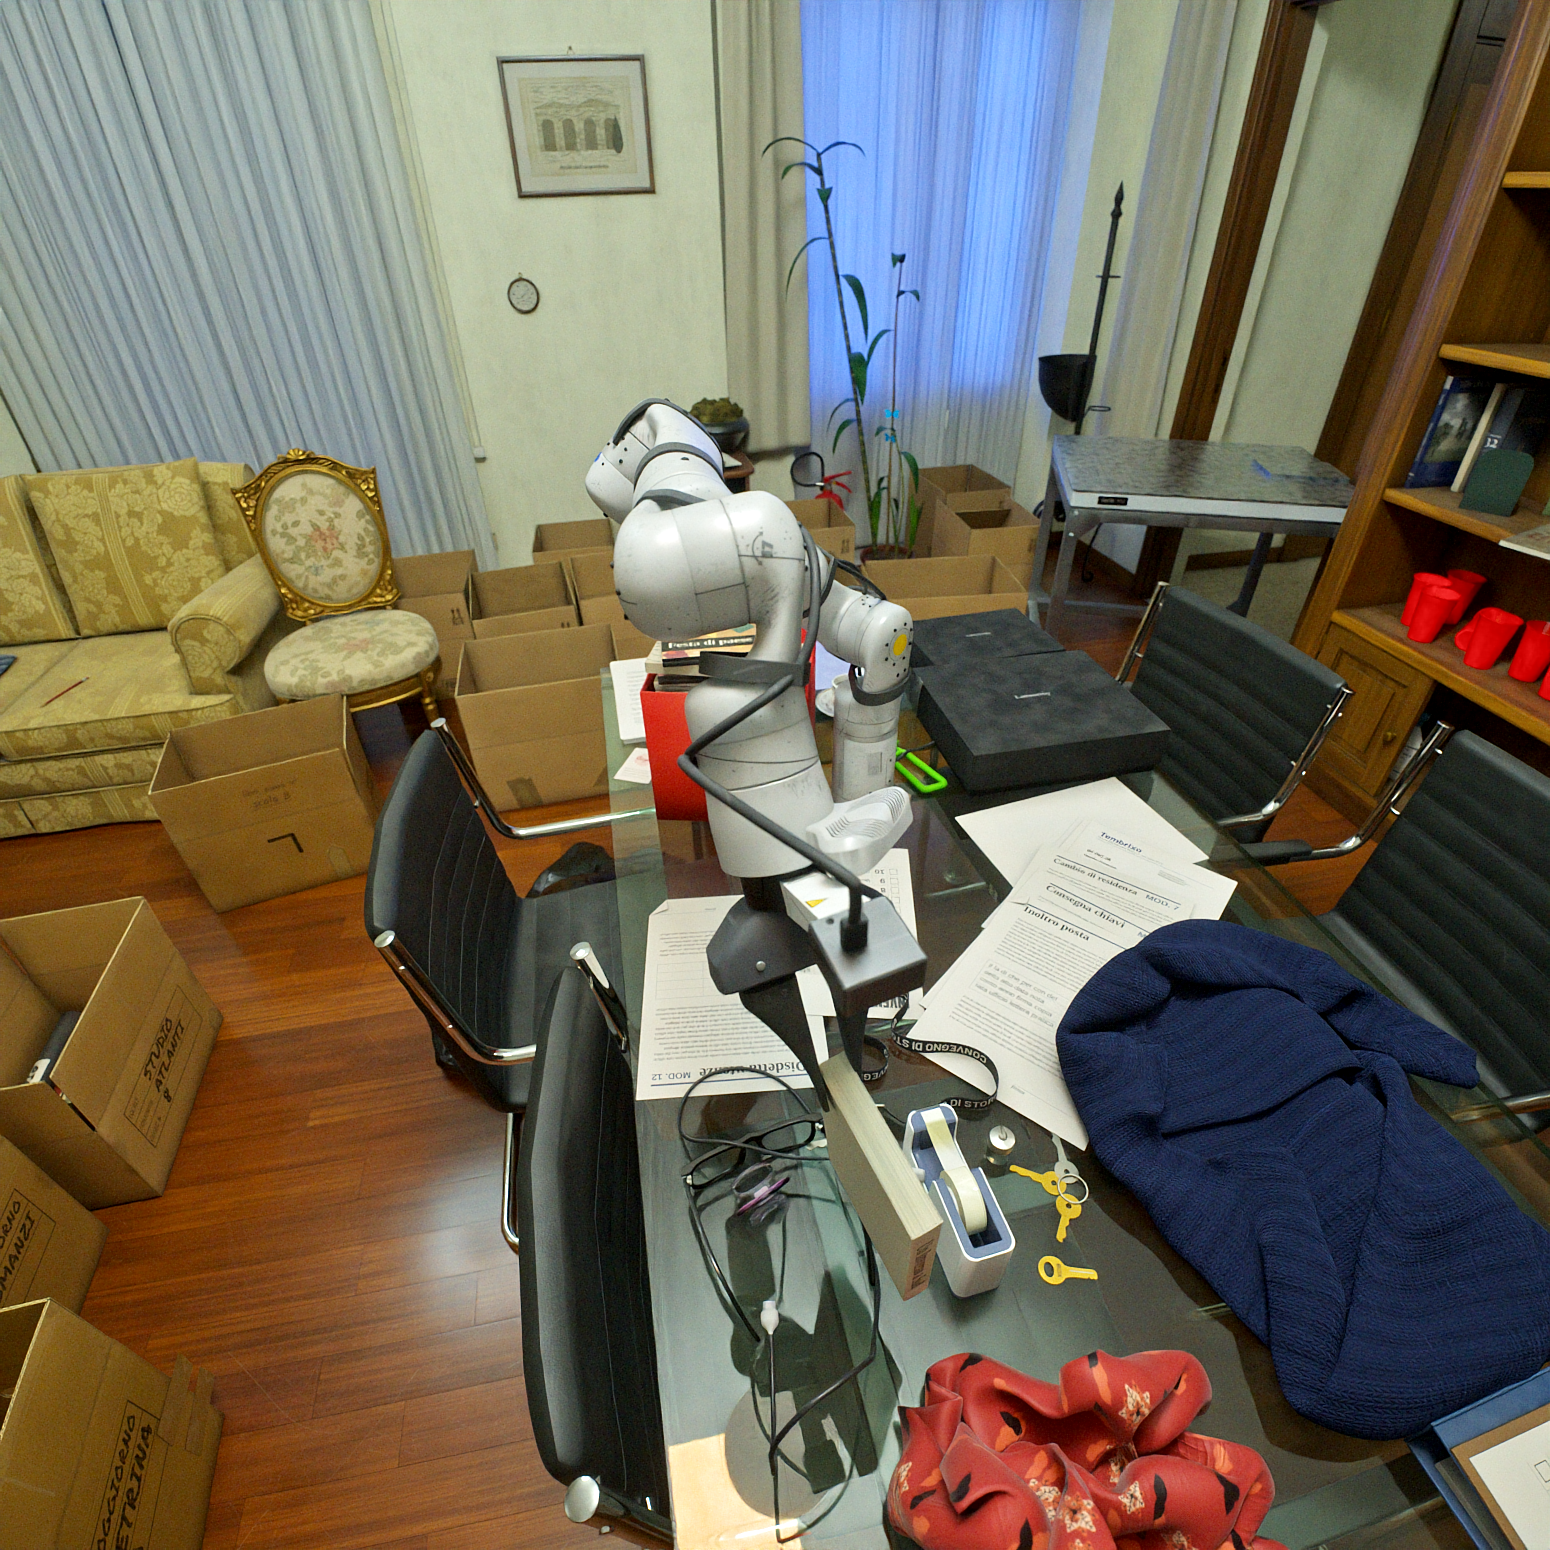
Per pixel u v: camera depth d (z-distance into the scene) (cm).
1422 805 125.1
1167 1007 83.3
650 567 39.6
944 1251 66.9
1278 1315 60.2
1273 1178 67.8
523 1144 70.2
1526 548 163.7
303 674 221.3
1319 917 142.1
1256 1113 74.6
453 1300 132.3
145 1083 148.2
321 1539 106.0
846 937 34.5
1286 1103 74.6
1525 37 150.8
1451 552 218.9
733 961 45.6
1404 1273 60.0
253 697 242.0
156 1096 150.8
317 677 220.8
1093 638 330.8
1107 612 331.0
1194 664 163.6
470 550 315.3
